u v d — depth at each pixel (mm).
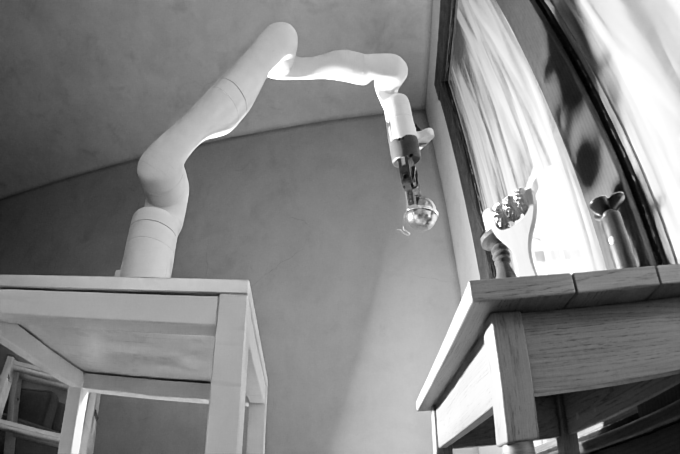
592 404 598
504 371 380
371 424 1956
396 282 2219
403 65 880
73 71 2504
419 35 2184
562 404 719
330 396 2071
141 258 616
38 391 2275
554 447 962
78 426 729
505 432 359
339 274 2336
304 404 2092
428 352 2015
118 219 3043
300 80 2567
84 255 2998
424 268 2204
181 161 691
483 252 1576
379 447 1900
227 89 752
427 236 2275
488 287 391
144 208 656
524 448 346
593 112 658
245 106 785
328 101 2699
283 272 2444
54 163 3320
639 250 545
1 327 510
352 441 1949
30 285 438
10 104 2710
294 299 2352
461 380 573
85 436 1362
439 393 724
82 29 2229
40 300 431
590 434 763
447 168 2180
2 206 3700
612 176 613
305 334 2247
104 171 3350
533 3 829
